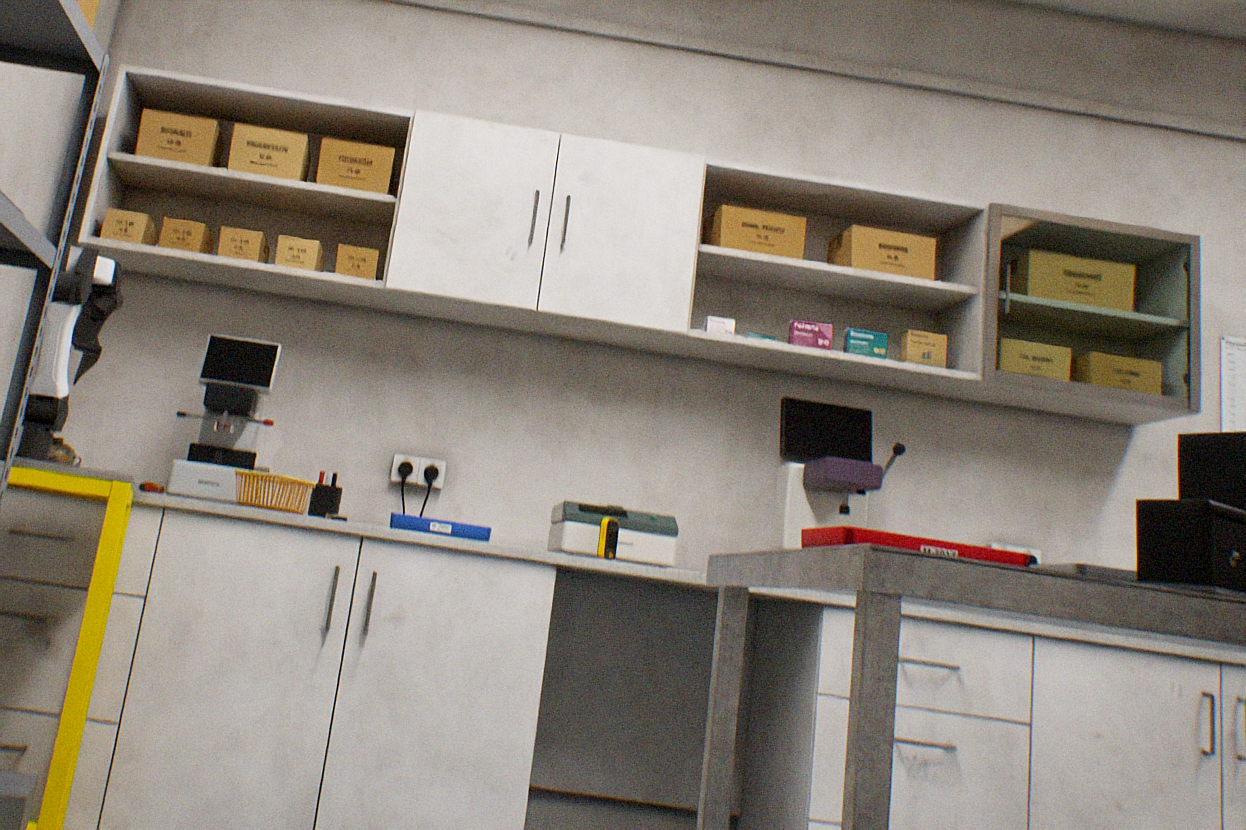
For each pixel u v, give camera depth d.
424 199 3.658
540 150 3.724
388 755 3.007
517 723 3.048
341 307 3.890
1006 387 3.710
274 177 3.678
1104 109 4.240
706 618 3.703
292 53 4.088
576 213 3.684
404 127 3.835
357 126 3.884
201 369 3.525
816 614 3.213
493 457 3.811
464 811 2.989
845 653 3.151
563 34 4.180
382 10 4.151
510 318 3.750
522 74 4.133
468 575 3.127
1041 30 4.325
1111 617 1.354
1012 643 3.190
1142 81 4.306
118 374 3.785
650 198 3.713
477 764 3.018
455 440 3.815
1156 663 3.206
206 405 3.429
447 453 3.803
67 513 3.089
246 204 3.931
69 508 3.092
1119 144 4.239
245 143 3.722
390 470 3.777
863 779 1.322
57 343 2.868
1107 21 4.354
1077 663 3.190
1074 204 4.171
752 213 3.791
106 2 3.925
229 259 3.586
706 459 3.860
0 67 3.118
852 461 3.455
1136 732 3.159
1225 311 4.117
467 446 3.813
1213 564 1.561
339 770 2.990
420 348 3.877
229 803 2.954
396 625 3.084
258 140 3.727
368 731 3.017
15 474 2.626
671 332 3.634
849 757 1.347
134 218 3.626
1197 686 3.199
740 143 4.132
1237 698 3.196
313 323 3.870
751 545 3.805
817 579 1.496
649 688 3.640
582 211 3.687
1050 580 1.359
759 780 3.452
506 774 3.017
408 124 3.804
